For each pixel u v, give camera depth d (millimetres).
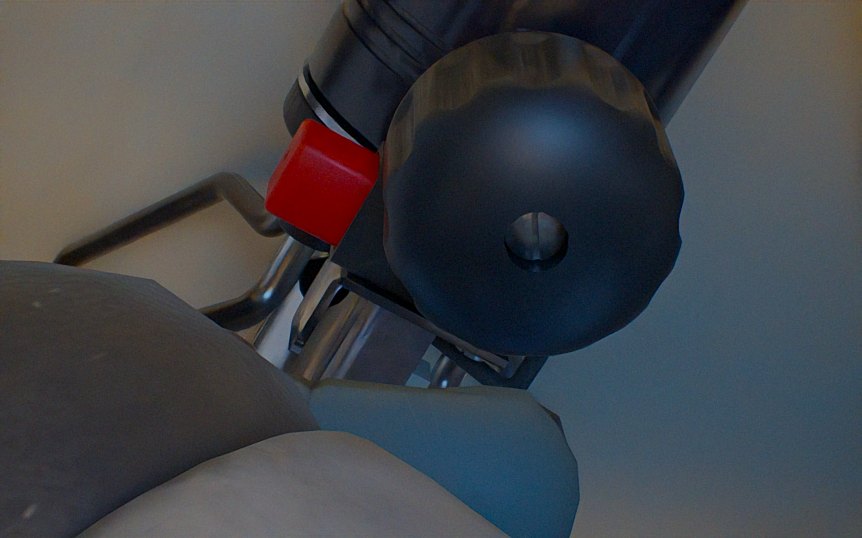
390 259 147
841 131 207
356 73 176
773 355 226
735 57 206
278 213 161
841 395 226
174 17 225
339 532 51
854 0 198
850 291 218
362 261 161
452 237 143
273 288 184
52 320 57
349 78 177
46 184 245
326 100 179
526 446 118
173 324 59
